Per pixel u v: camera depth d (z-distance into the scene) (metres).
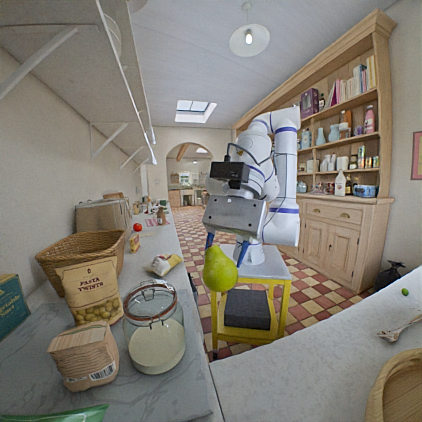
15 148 0.425
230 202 0.359
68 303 0.285
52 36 0.351
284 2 1.124
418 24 0.862
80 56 0.443
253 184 0.346
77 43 0.392
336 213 1.574
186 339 0.303
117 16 0.632
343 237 1.514
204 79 2.313
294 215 0.761
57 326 0.314
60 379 0.208
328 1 1.064
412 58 0.967
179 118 4.010
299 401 0.193
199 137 4.551
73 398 0.185
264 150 0.376
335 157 1.746
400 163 1.196
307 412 0.177
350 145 1.608
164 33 1.451
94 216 0.725
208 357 0.927
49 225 0.578
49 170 0.593
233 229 0.337
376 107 1.299
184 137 4.443
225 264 0.307
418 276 0.432
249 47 1.351
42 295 0.439
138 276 0.578
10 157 0.407
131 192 2.267
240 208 0.344
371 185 1.443
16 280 0.331
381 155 1.214
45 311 0.355
